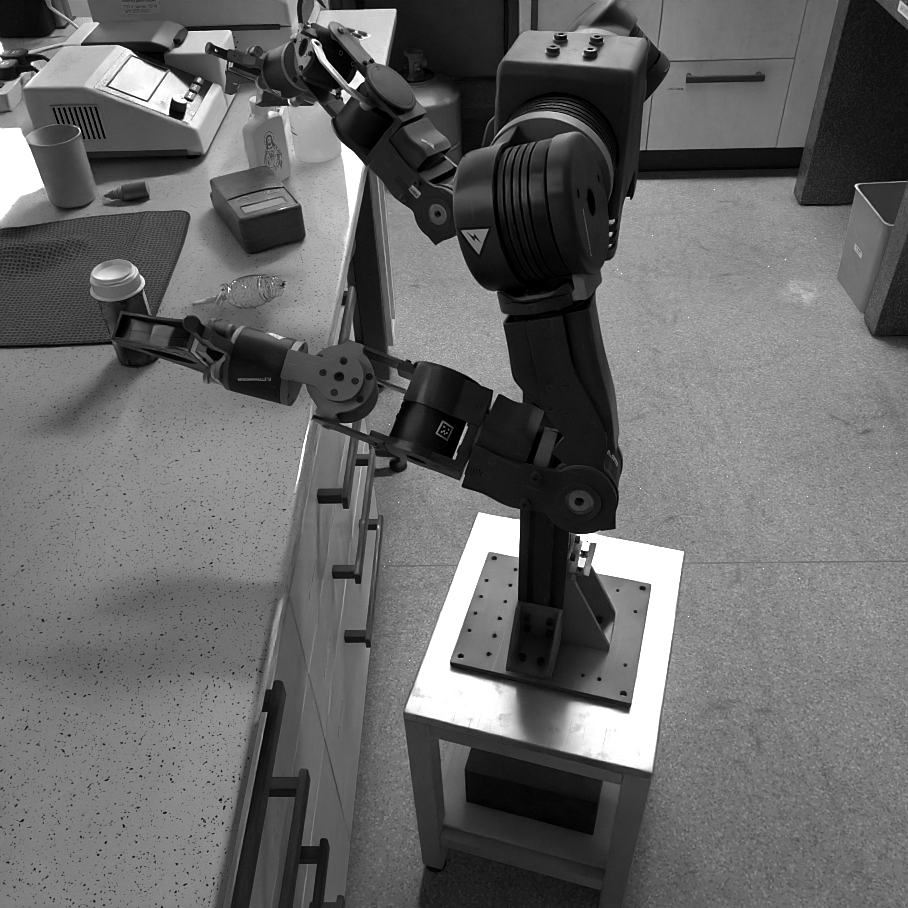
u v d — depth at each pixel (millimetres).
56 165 1231
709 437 2223
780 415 2276
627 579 1288
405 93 992
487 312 2655
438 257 2894
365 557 1605
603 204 681
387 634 1817
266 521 819
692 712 1667
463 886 1450
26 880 588
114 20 1580
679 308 2641
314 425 930
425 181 974
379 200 2081
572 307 673
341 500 1154
